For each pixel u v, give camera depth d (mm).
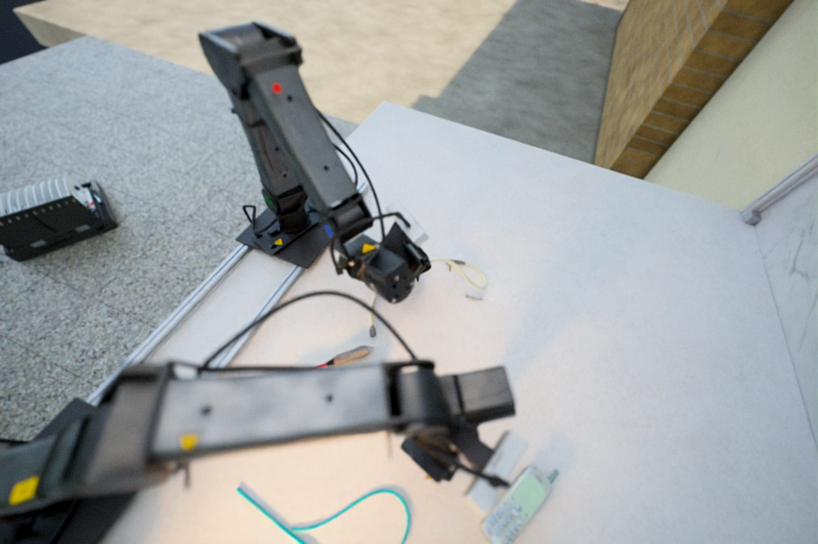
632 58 2701
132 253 1712
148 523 454
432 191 895
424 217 837
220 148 2249
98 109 2365
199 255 1744
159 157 2142
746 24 1367
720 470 562
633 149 1921
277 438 245
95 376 1361
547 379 625
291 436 248
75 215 1621
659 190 994
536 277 761
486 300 712
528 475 510
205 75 2759
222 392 249
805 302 718
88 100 2414
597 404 606
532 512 484
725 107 1447
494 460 351
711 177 1342
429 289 715
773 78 1208
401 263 457
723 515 524
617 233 870
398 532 474
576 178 989
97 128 2246
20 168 1974
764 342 719
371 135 1015
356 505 487
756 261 860
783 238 831
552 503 512
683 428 596
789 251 801
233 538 453
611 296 750
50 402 1293
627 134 1980
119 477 202
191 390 242
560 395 609
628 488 533
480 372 352
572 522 500
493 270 761
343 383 277
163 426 224
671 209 948
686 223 920
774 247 847
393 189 885
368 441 536
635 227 890
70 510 427
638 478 543
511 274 759
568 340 676
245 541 453
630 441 575
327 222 446
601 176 1007
